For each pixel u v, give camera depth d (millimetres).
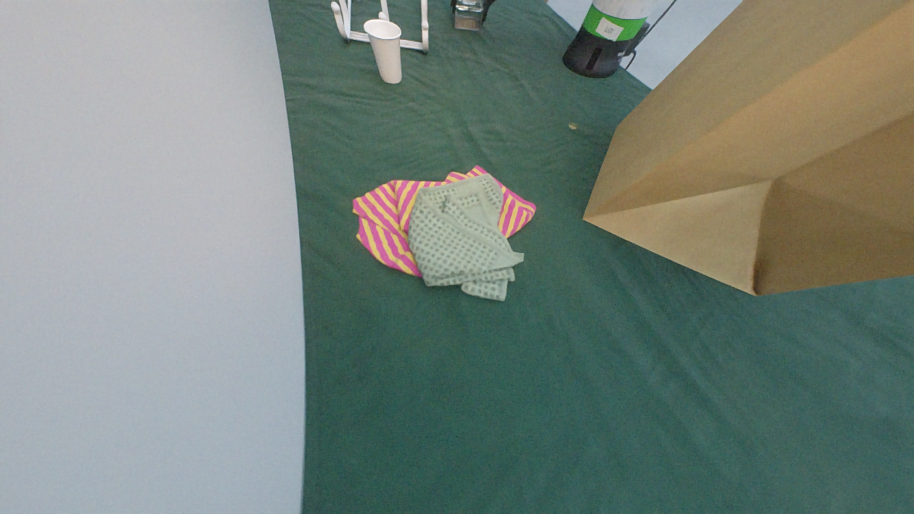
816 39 185
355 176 343
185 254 142
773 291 302
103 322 106
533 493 197
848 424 257
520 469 202
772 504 219
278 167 291
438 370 229
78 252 106
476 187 329
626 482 208
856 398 269
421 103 457
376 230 298
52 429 91
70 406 95
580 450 213
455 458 200
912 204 222
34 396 90
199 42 235
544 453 209
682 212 297
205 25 258
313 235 287
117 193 124
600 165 422
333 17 573
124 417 105
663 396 244
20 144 106
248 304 173
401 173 358
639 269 317
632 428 227
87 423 97
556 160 417
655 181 268
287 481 172
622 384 244
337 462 192
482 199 319
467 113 459
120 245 118
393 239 295
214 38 264
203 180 172
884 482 239
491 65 566
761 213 273
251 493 146
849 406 265
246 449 147
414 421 208
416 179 355
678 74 359
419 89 480
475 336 249
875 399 272
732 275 313
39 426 90
